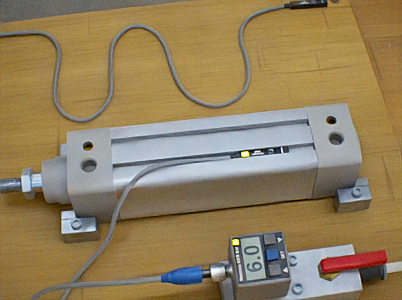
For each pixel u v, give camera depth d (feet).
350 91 1.618
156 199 1.379
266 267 1.190
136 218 1.444
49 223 1.439
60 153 1.478
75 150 1.361
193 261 1.390
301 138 1.372
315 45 1.695
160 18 1.749
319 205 1.455
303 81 1.634
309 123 1.389
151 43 1.703
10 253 1.400
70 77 1.649
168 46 1.697
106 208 1.378
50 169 1.372
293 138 1.372
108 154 1.355
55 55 1.688
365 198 1.410
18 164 1.518
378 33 1.771
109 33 1.724
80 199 1.337
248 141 1.369
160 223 1.438
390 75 1.694
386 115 1.579
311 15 1.751
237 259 1.199
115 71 1.657
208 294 1.351
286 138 1.372
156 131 1.385
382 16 1.805
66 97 1.617
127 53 1.687
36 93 1.625
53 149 1.539
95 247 1.409
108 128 1.390
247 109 1.591
